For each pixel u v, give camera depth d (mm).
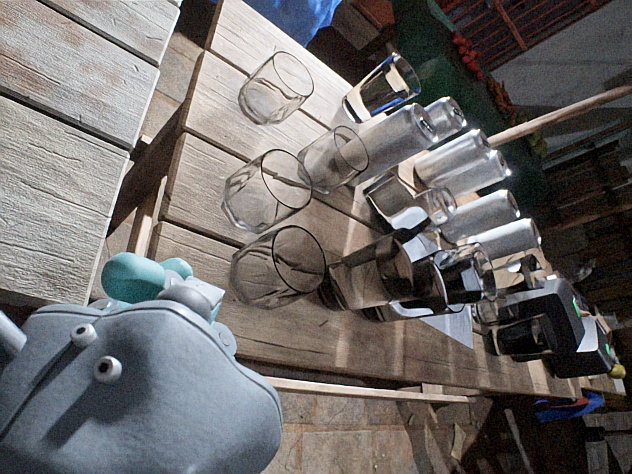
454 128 625
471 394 1426
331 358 444
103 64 323
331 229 523
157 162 790
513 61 3302
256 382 110
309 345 427
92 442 75
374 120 732
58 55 295
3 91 258
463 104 2033
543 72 3383
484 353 742
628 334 2783
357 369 469
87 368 88
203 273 365
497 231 797
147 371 88
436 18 2028
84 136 291
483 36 3247
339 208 555
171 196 366
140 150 843
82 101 298
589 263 3340
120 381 86
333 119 626
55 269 247
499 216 686
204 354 99
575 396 1152
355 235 557
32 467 70
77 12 320
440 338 635
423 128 492
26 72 272
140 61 353
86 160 287
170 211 360
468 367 675
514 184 2694
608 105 3678
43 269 242
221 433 89
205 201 393
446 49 1900
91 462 72
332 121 621
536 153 2640
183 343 97
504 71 3412
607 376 1628
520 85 3546
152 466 76
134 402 83
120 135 314
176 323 99
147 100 345
